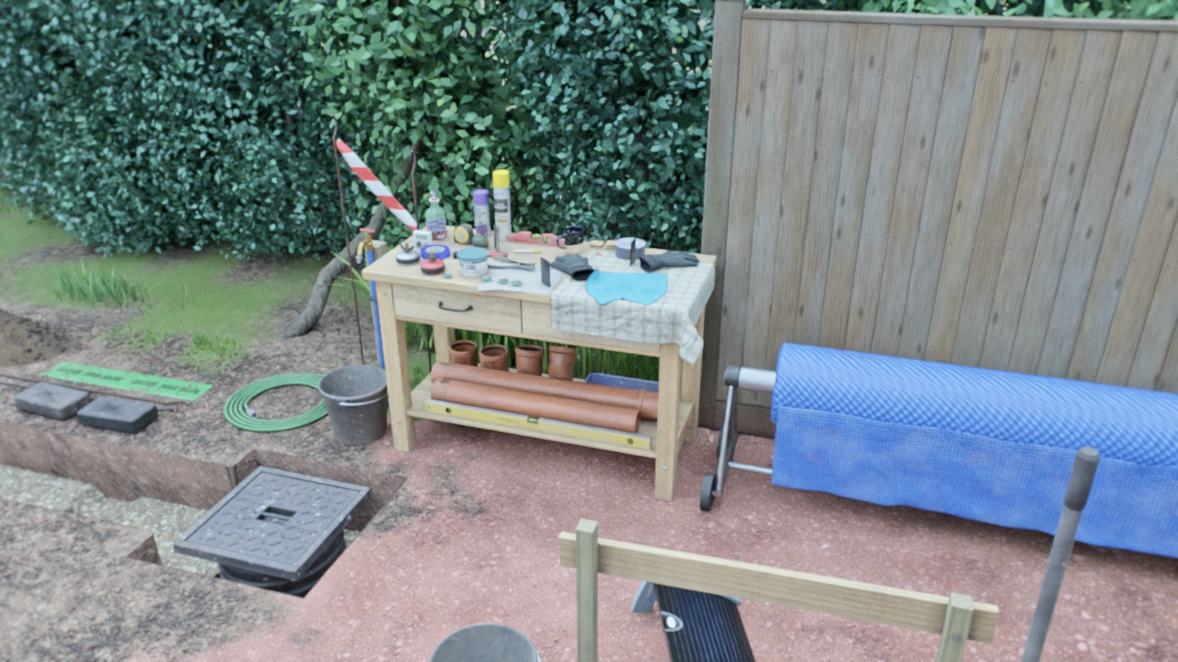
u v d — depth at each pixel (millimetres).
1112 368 3461
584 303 3296
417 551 3350
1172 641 2970
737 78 3417
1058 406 3081
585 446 3978
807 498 3644
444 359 4207
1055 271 3374
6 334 4715
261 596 3140
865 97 3312
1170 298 3296
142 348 4822
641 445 3581
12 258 5988
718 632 2874
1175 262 3239
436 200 3777
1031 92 3148
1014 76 3139
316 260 5971
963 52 3155
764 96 3420
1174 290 3281
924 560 3310
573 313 3326
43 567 3279
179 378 4534
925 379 3212
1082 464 1765
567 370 3954
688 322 3192
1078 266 3341
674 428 3464
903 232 3477
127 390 4425
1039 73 3117
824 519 3522
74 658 2895
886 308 3623
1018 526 3242
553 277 3480
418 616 3048
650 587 3050
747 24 3325
